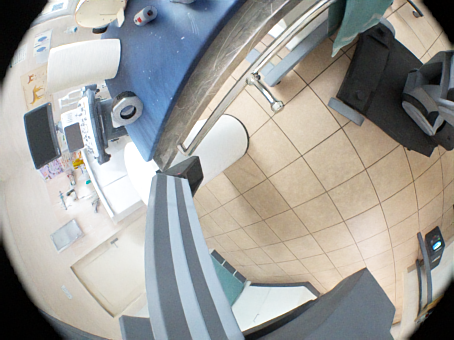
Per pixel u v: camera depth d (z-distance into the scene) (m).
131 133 0.315
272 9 0.130
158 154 0.336
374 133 0.595
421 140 0.326
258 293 1.535
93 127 0.662
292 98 0.780
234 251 1.706
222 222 1.559
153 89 0.215
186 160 0.570
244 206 1.295
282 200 1.075
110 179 1.529
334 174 0.809
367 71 0.387
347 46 0.489
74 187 1.369
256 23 0.150
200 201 1.607
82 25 0.122
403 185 0.549
